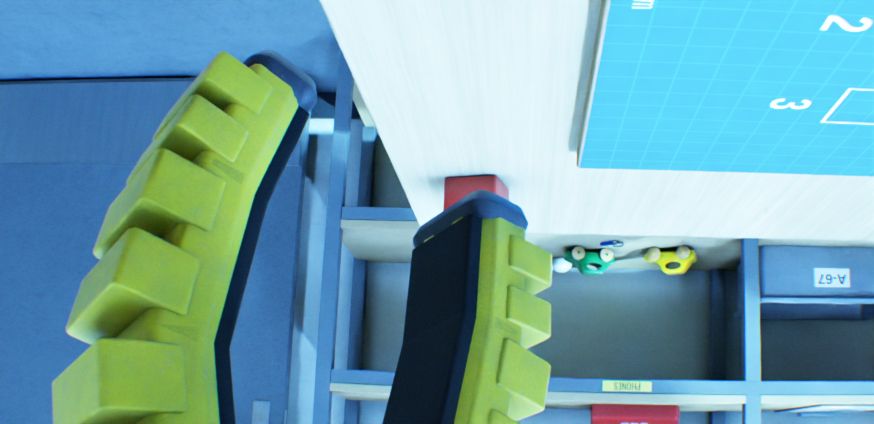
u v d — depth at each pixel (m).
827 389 2.041
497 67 0.498
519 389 0.161
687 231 0.834
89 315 0.132
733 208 0.751
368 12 0.441
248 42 2.437
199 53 2.516
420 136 0.615
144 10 2.259
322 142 2.745
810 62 0.436
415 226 2.214
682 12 0.396
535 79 0.512
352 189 2.703
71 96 2.686
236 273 0.138
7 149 2.663
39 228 2.595
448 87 0.529
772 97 0.483
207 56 2.535
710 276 2.532
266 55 0.156
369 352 2.587
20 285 2.558
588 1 0.419
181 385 0.123
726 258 2.380
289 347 2.470
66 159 2.638
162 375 0.122
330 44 2.435
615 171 0.669
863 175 0.605
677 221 0.801
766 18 0.395
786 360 2.487
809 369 2.475
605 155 0.595
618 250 2.340
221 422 0.127
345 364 2.584
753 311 2.100
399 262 2.613
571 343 2.549
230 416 0.128
